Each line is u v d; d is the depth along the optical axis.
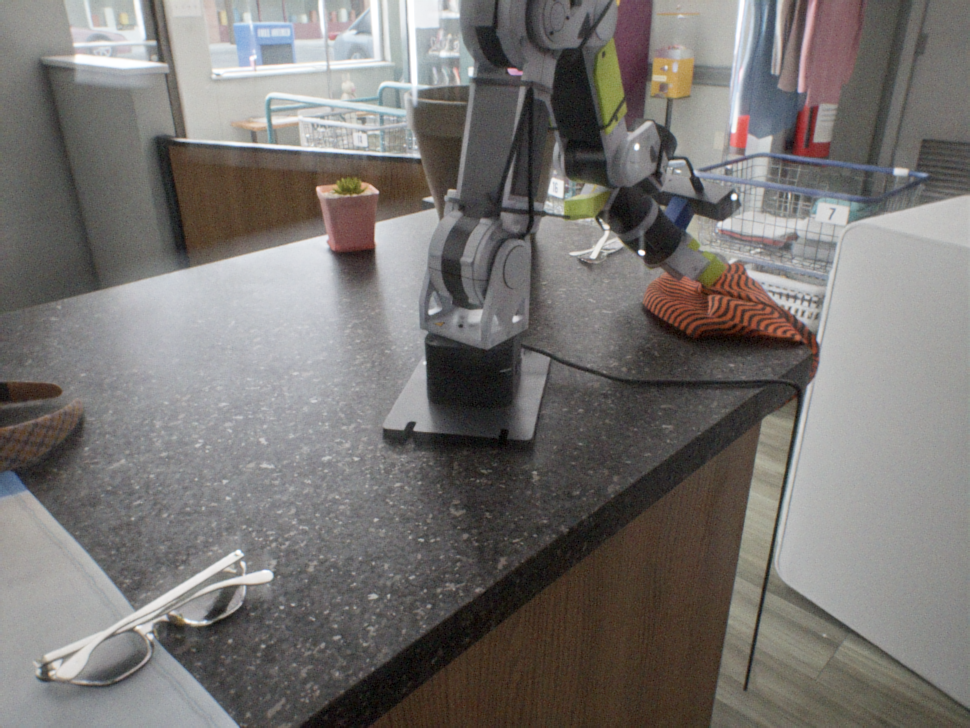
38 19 2.364
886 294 1.425
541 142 0.645
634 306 0.927
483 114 0.641
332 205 1.092
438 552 0.516
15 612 0.467
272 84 5.912
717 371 0.764
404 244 1.169
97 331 0.867
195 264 2.246
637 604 0.752
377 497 0.573
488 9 0.589
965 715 1.489
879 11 3.514
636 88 5.323
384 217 1.944
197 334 0.857
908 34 3.687
